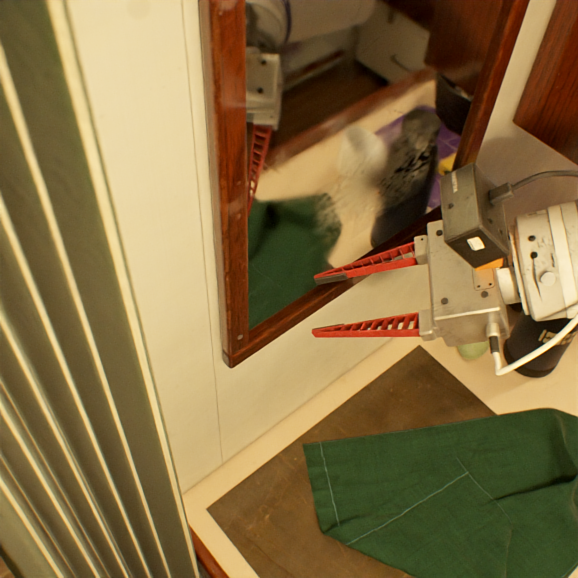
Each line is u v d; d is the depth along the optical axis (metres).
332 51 0.574
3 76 0.267
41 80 0.305
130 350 0.477
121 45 0.444
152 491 0.772
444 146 0.826
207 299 0.712
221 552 0.964
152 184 0.547
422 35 0.646
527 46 0.823
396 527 0.983
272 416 1.051
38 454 0.549
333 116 0.635
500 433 1.085
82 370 0.492
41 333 0.405
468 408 1.112
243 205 0.615
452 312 0.586
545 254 0.559
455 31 0.679
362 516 0.991
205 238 0.641
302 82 0.574
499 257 0.544
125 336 0.464
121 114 0.481
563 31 0.805
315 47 0.557
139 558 0.779
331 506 1.005
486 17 0.701
